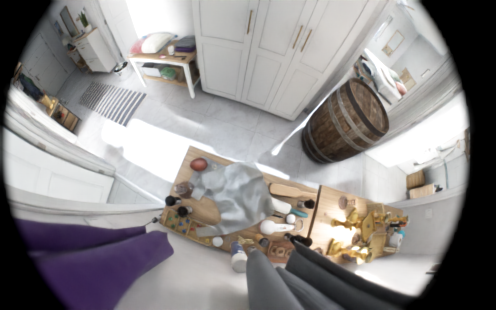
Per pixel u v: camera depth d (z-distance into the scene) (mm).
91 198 895
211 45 1029
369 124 719
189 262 330
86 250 61
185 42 1100
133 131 1482
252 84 1338
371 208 571
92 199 910
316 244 535
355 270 377
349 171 1552
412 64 1403
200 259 379
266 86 1299
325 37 642
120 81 1755
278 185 592
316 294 103
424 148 770
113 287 51
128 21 1385
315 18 550
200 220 548
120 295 51
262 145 1562
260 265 209
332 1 391
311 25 608
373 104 835
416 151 928
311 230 563
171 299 145
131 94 1663
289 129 1665
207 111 1649
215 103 1697
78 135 1359
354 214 566
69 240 69
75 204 208
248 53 1010
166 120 1567
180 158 1433
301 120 1732
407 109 797
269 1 561
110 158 1332
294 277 171
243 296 224
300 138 1639
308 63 896
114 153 1360
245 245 525
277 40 823
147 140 1462
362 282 71
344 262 488
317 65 874
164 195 1286
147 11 902
